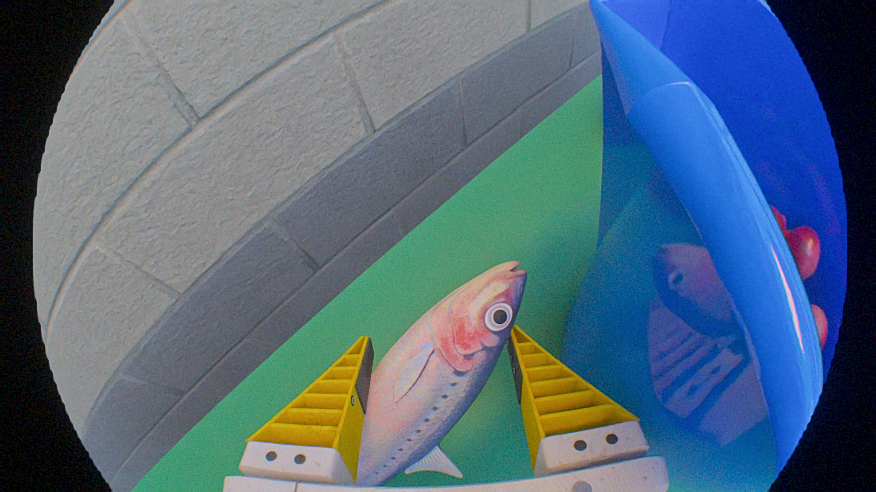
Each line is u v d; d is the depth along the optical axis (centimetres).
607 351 14.9
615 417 12.3
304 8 35.6
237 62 34.4
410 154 68.2
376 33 45.2
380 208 72.5
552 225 34.2
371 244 78.2
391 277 33.7
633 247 11.1
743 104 16.9
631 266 11.4
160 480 25.6
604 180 13.5
